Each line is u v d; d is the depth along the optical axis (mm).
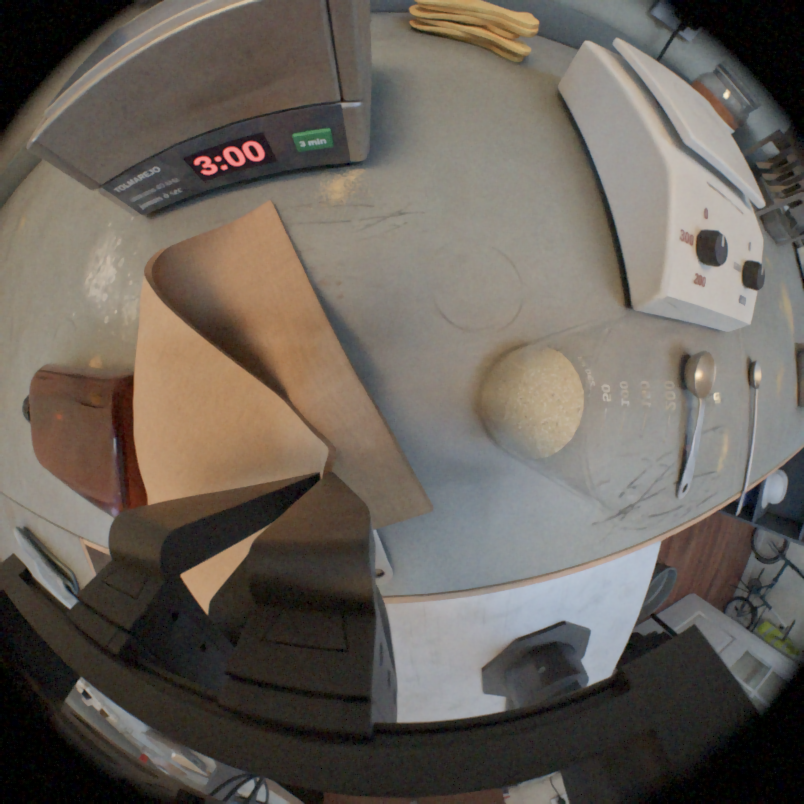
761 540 1205
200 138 85
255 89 67
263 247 140
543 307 154
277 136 102
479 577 161
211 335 140
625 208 127
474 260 151
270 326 135
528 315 154
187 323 90
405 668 307
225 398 106
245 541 122
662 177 88
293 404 123
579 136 148
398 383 153
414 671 308
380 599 65
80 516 147
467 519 158
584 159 150
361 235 148
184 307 129
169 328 87
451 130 145
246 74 57
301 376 124
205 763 175
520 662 298
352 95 83
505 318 153
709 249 89
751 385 164
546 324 155
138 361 95
